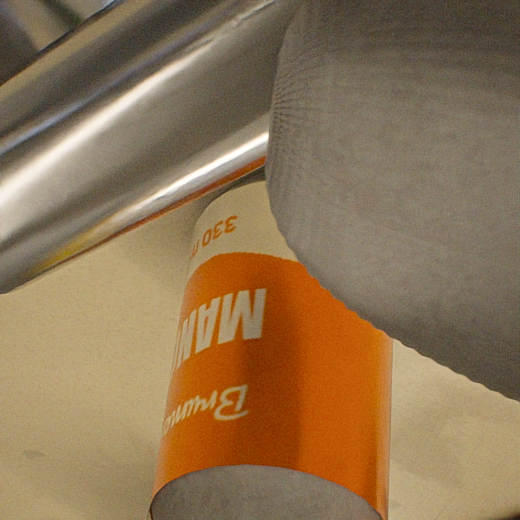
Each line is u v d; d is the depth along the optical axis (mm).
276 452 276
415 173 59
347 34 61
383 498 293
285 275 306
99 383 449
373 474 290
